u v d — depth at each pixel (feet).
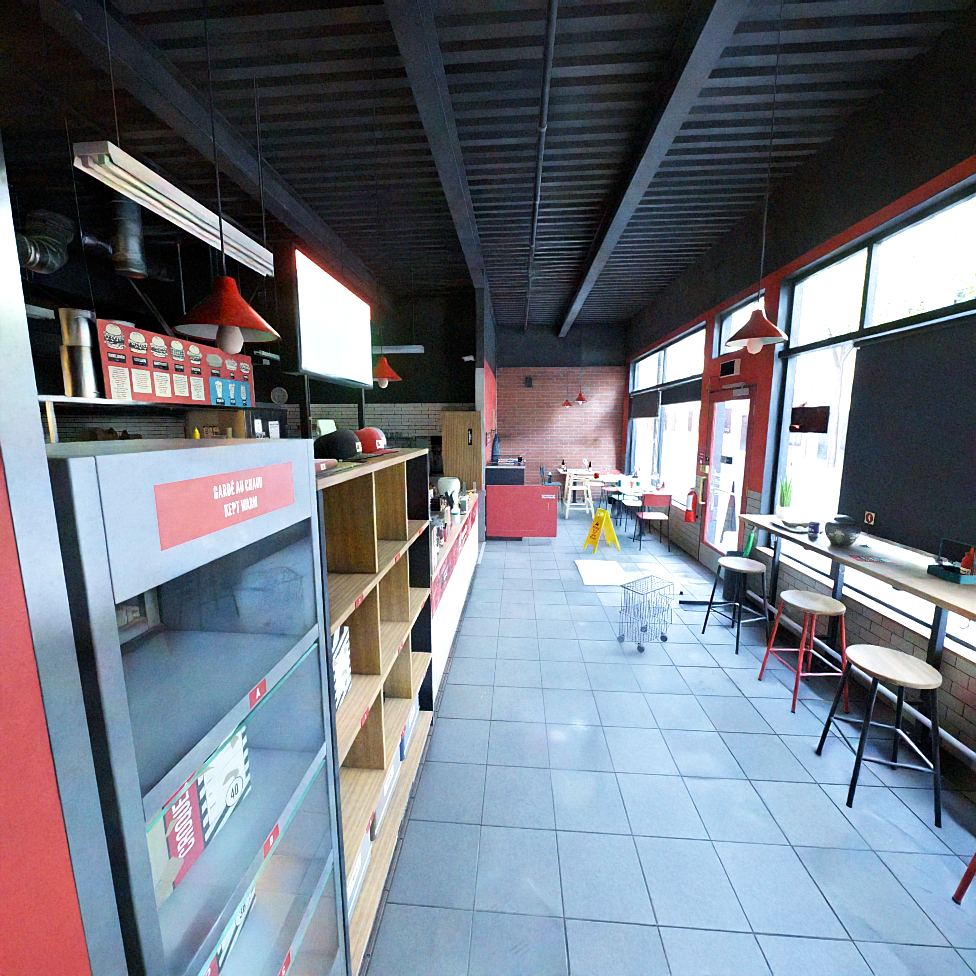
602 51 7.892
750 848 5.660
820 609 8.135
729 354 15.004
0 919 1.234
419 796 6.481
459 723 8.069
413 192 12.757
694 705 8.563
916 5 6.952
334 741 3.599
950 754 7.216
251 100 9.030
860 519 9.470
